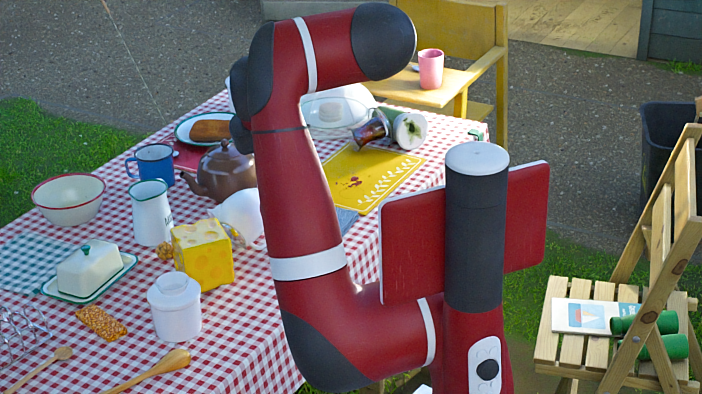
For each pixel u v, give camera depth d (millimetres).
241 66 1738
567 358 2240
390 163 2430
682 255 1965
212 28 5542
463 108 2940
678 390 2147
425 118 2487
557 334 2316
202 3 5926
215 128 2599
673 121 3559
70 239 2196
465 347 1386
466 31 3165
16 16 5866
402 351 1406
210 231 1991
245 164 2267
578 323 2337
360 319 1388
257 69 1346
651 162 3318
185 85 4856
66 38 5504
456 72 2925
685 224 1937
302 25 1352
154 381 1764
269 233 1382
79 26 5666
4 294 2021
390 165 2421
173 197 2340
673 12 4713
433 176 2380
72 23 5716
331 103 2564
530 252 1422
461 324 1372
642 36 4819
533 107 4466
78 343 1869
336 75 1365
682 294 2431
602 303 2401
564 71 4804
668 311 2272
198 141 2578
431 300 1423
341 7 5308
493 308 1364
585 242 3485
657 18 4763
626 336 2095
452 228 1314
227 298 1975
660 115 3558
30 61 5225
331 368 1383
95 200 2226
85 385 1763
